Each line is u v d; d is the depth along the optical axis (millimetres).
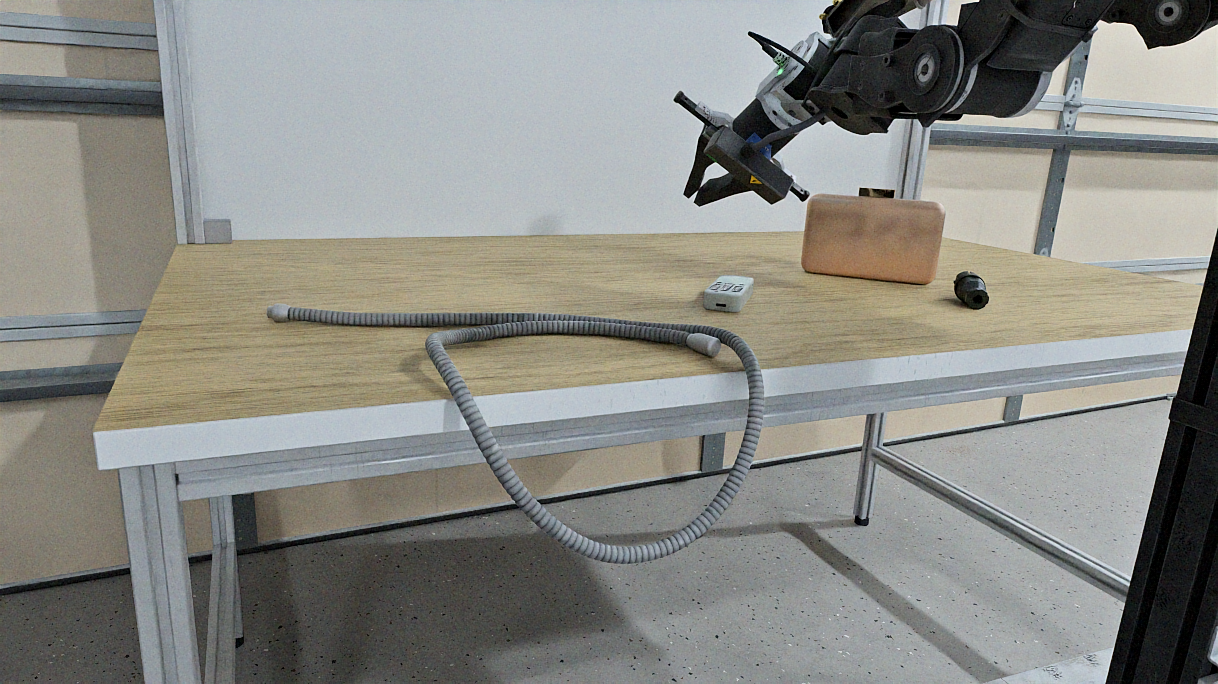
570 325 844
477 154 1474
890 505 2185
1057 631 1656
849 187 1820
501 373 711
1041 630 1657
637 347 812
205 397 622
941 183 2410
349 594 1677
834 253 1246
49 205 1491
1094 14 502
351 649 1506
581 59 1503
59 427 1593
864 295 1121
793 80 751
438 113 1428
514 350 783
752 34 754
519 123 1489
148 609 603
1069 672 780
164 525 592
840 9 956
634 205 1624
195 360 710
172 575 604
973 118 2396
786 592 1753
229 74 1287
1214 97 2849
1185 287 1297
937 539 2012
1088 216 2730
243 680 1412
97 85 1464
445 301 976
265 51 1298
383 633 1556
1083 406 2999
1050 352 910
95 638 1505
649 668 1489
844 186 1814
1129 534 2081
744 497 2194
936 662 1541
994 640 1617
